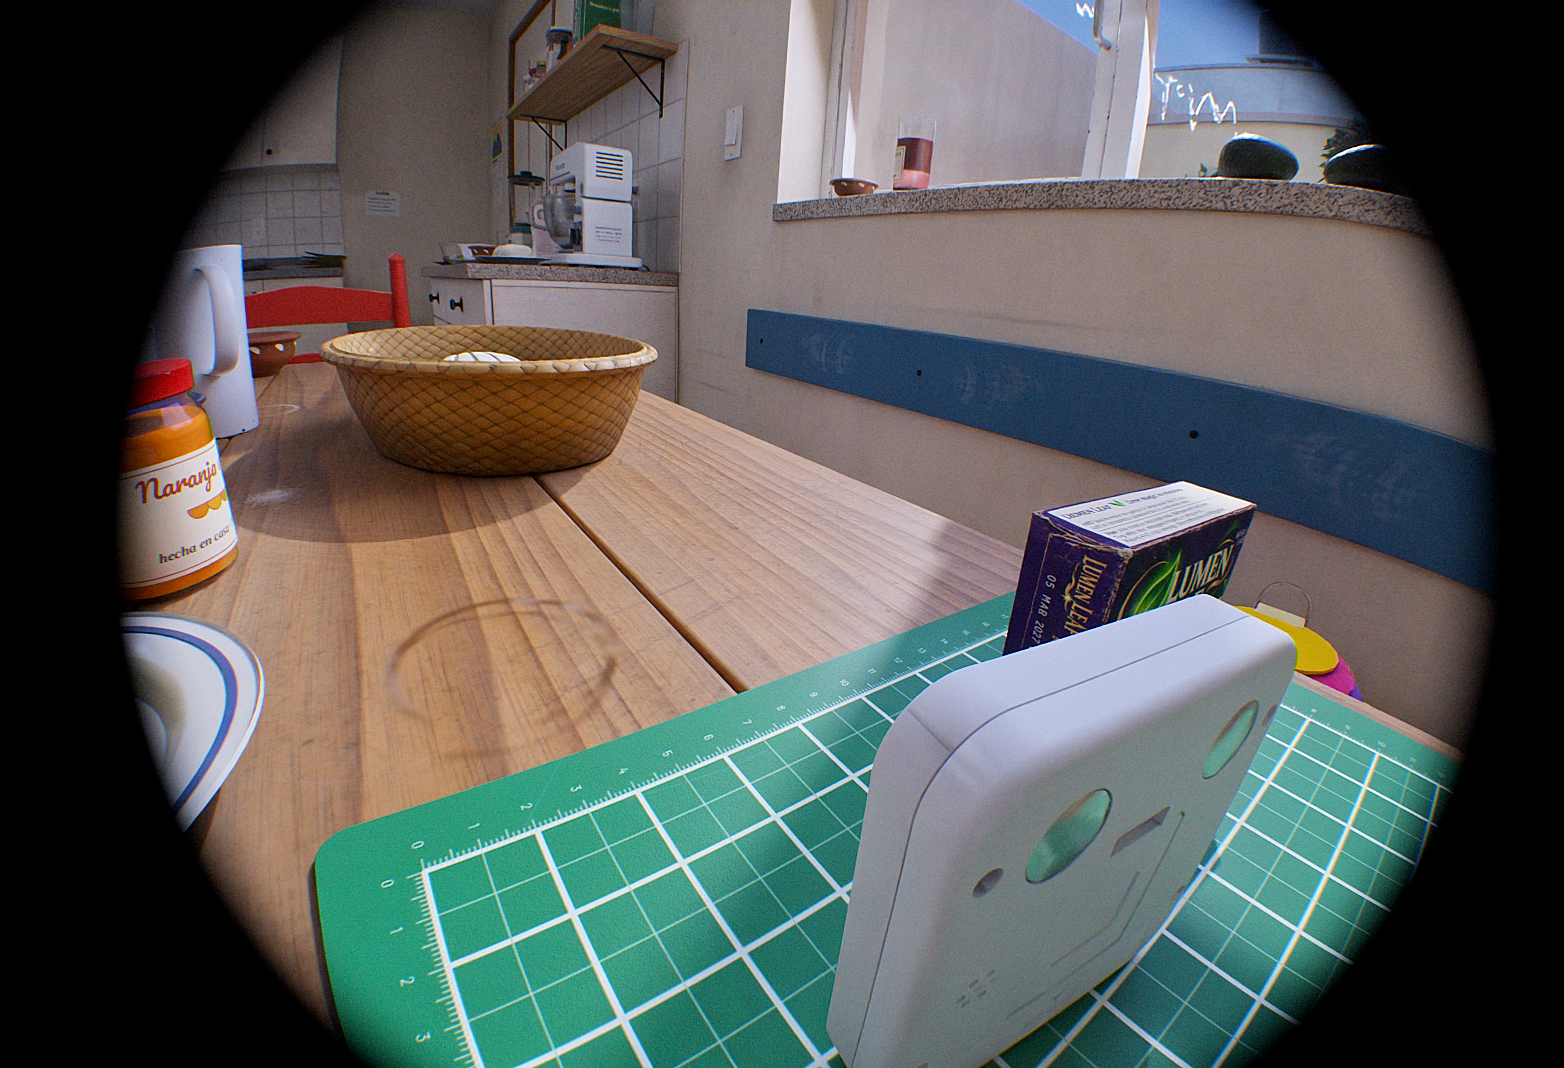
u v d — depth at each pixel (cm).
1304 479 58.2
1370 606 56.3
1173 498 17.7
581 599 24.2
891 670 20.8
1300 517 59.1
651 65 156.2
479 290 140.0
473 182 337.7
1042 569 15.2
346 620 21.0
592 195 144.8
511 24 269.8
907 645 22.4
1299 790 16.1
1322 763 17.2
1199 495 18.2
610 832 13.7
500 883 12.0
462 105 317.9
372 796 13.9
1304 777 16.6
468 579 24.9
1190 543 15.4
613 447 43.6
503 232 324.5
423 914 11.1
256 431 44.1
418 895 11.4
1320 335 56.3
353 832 12.6
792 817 14.6
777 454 48.1
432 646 20.2
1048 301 80.9
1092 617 14.2
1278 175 57.1
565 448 38.0
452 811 13.6
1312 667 41.0
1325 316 55.5
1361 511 54.2
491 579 25.1
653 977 10.6
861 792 15.5
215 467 22.0
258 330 255.6
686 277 160.9
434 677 18.6
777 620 23.9
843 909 12.3
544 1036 9.3
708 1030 9.8
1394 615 54.4
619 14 152.9
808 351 120.7
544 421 35.5
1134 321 72.1
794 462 46.3
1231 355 63.9
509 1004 9.7
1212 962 11.2
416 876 11.8
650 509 34.3
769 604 25.1
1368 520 53.8
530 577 25.6
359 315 98.2
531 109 201.0
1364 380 53.7
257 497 31.2
